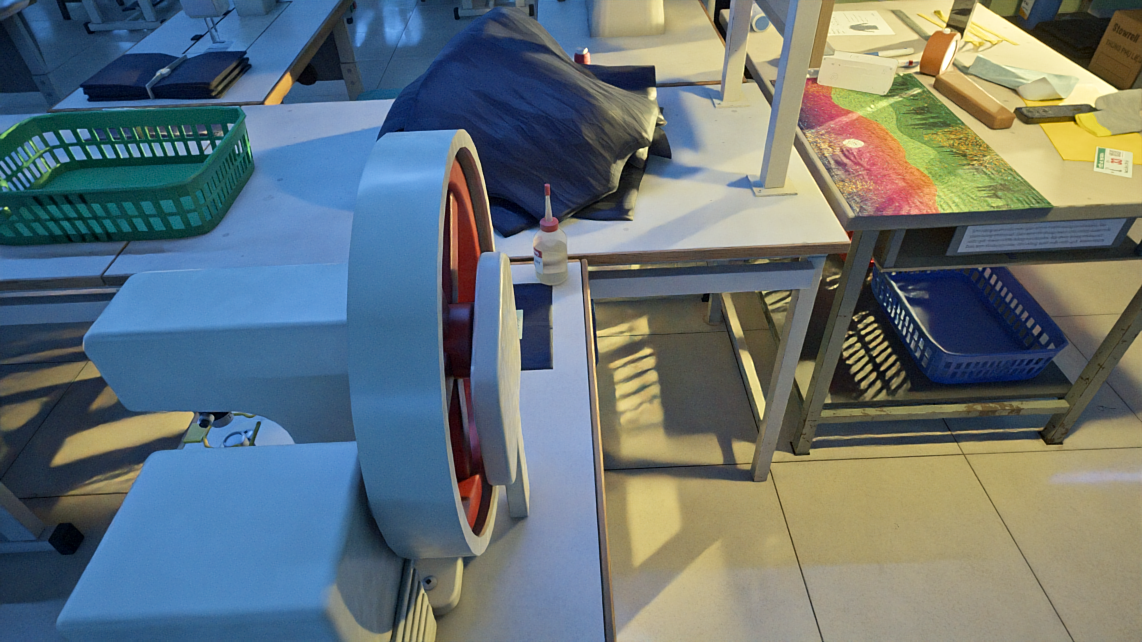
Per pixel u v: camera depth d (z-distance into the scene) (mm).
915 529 1560
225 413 653
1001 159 1343
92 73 3939
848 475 1677
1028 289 2191
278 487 454
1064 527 1553
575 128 1201
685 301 2205
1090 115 1427
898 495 1629
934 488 1641
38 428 1890
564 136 1200
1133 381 1879
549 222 1034
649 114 1292
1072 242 1322
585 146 1207
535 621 679
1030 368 1708
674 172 1353
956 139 1412
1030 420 1788
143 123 1395
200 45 2021
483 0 4780
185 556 418
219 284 578
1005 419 1793
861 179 1305
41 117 1374
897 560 1505
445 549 509
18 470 1781
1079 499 1606
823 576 1482
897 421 1800
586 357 962
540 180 1225
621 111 1234
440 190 459
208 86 1693
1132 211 1225
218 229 1251
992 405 1650
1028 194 1243
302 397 587
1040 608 1416
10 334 2198
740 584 1475
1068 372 1912
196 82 1683
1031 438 1743
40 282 1158
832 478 1671
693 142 1448
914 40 1850
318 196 1330
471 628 676
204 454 477
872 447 1739
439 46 4104
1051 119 1441
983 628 1389
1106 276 2226
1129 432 1749
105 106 1698
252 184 1375
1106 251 1370
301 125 1579
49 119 1381
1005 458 1700
